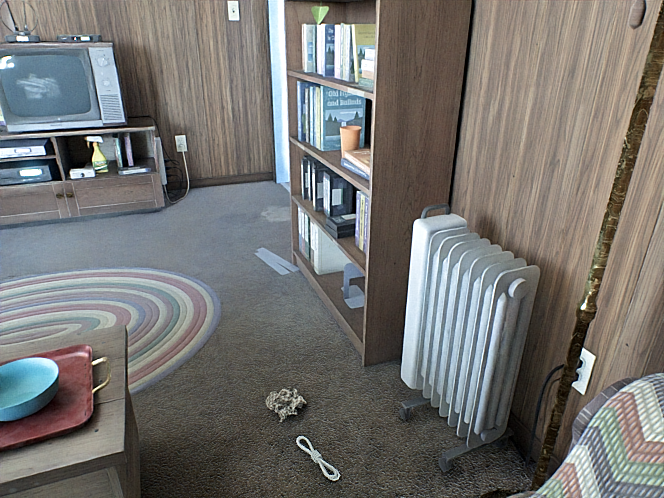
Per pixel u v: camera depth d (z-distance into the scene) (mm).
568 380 912
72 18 2899
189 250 2582
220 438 1404
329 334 1880
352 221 1827
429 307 1333
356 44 1542
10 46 2462
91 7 2911
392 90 1307
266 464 1321
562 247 1140
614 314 1033
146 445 1380
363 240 1684
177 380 1633
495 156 1313
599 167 1013
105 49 2608
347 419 1473
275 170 3652
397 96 1320
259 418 1476
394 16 1227
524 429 1354
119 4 2955
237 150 3585
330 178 1911
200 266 2410
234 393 1576
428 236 1254
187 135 3413
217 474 1291
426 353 1400
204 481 1271
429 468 1310
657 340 949
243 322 1955
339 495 1234
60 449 870
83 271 2344
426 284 1298
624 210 974
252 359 1738
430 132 1404
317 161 2122
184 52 3192
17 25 2818
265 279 2288
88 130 2729
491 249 1169
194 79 3281
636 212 950
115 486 919
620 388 730
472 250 1144
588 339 1109
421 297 1335
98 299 2107
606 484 657
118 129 2776
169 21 3088
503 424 1280
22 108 2583
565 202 1111
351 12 1968
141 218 3010
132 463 1137
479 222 1422
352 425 1451
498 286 1047
